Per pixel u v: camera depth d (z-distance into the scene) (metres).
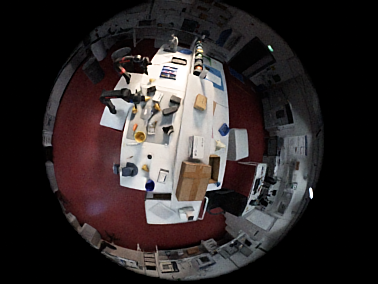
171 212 0.865
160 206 0.838
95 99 1.299
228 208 1.271
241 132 1.272
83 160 1.116
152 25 0.930
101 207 1.094
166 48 0.928
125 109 0.848
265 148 3.064
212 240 1.700
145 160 0.823
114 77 1.465
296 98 1.225
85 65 0.559
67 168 0.777
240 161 2.378
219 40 1.602
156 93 0.853
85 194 0.958
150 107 0.865
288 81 1.382
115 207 1.259
